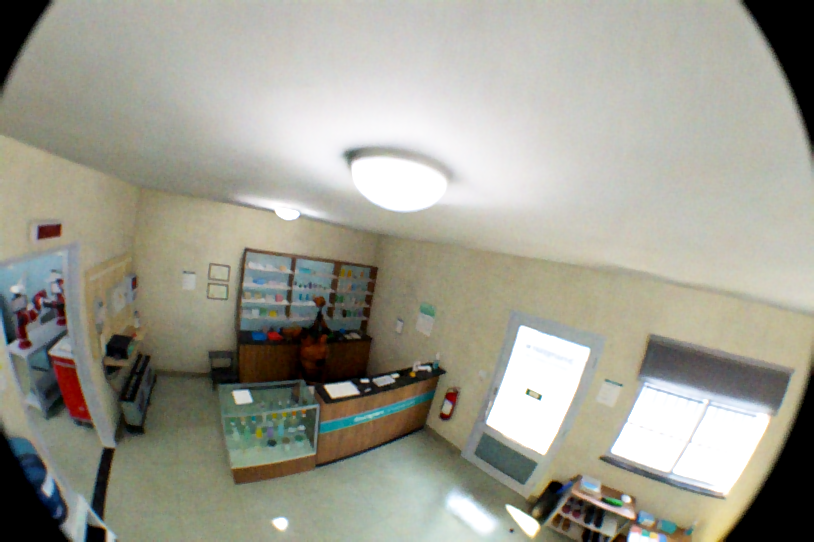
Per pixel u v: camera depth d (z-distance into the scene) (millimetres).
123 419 1274
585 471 1386
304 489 1658
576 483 1302
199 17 116
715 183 146
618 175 283
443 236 2145
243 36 161
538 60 152
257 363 2992
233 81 245
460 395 2756
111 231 1401
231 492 1292
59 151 377
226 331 3032
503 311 2528
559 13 95
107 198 1218
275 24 151
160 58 156
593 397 1596
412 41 173
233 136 462
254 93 282
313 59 211
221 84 248
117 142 432
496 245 1905
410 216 1347
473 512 1610
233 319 3093
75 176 677
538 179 424
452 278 3143
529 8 103
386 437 2589
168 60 166
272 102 311
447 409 2681
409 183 492
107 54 100
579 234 758
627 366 1422
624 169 259
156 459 1150
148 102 255
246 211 3037
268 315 3343
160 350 2352
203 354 2804
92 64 98
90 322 1008
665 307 1243
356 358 4111
